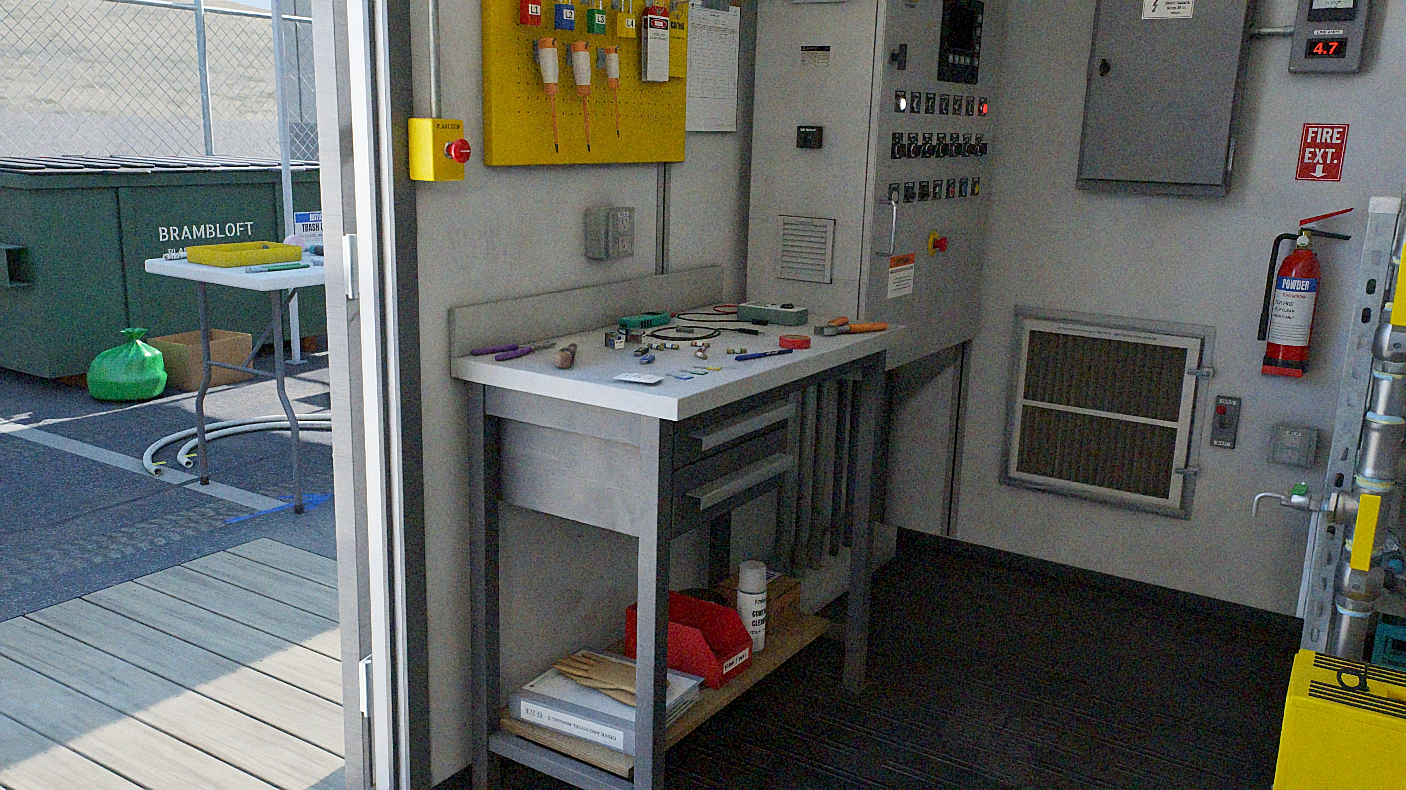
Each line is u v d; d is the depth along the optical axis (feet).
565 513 6.941
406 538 6.875
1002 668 9.652
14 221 17.112
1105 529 11.313
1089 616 10.740
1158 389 10.768
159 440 15.083
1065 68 10.766
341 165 6.601
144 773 7.813
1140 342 10.741
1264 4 9.828
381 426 6.734
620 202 8.180
